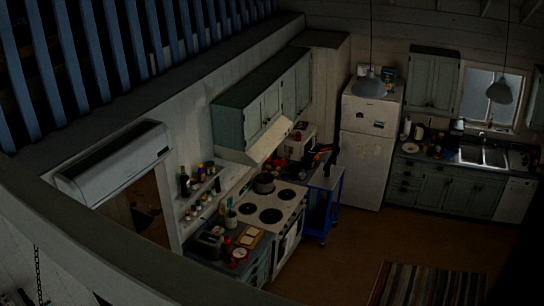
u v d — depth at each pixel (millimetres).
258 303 433
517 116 2725
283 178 3794
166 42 3351
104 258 572
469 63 3122
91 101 2989
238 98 3047
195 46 3506
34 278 1918
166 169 2742
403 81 3792
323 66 3929
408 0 3506
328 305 2911
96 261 586
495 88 1898
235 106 2917
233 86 3300
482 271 2278
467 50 3111
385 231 3609
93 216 685
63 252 701
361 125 3775
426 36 3481
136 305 564
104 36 4013
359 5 3988
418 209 3675
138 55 2900
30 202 749
